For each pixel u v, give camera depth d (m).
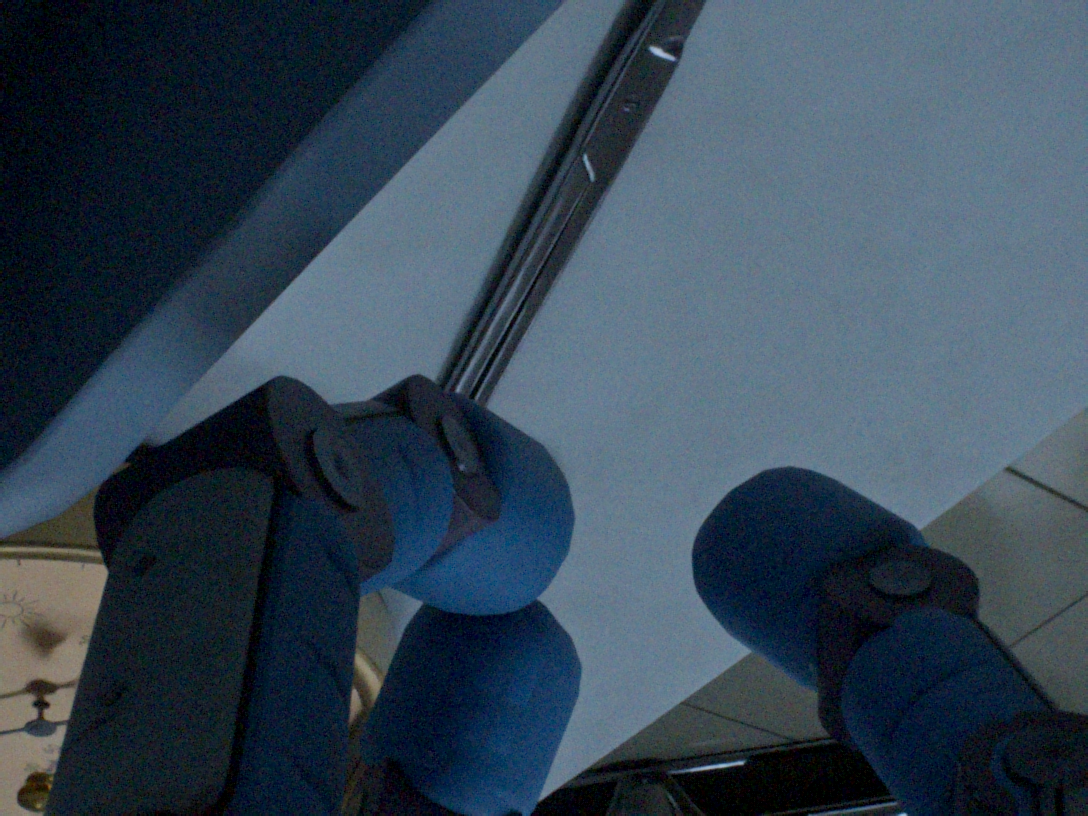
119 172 0.215
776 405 0.340
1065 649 2.154
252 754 0.125
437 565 0.196
